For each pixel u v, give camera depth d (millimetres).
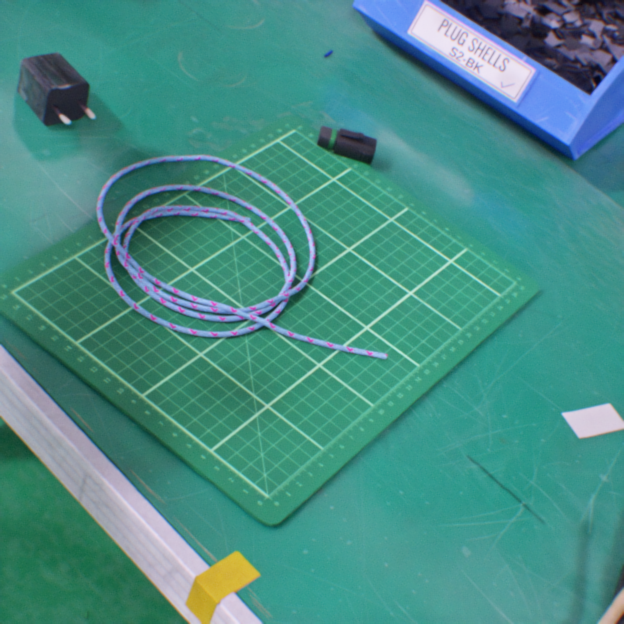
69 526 1642
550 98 973
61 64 886
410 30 1011
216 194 875
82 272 793
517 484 771
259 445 735
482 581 714
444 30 999
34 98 880
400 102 1019
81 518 1655
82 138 886
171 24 1010
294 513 712
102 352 752
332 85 1010
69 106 884
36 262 788
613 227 978
